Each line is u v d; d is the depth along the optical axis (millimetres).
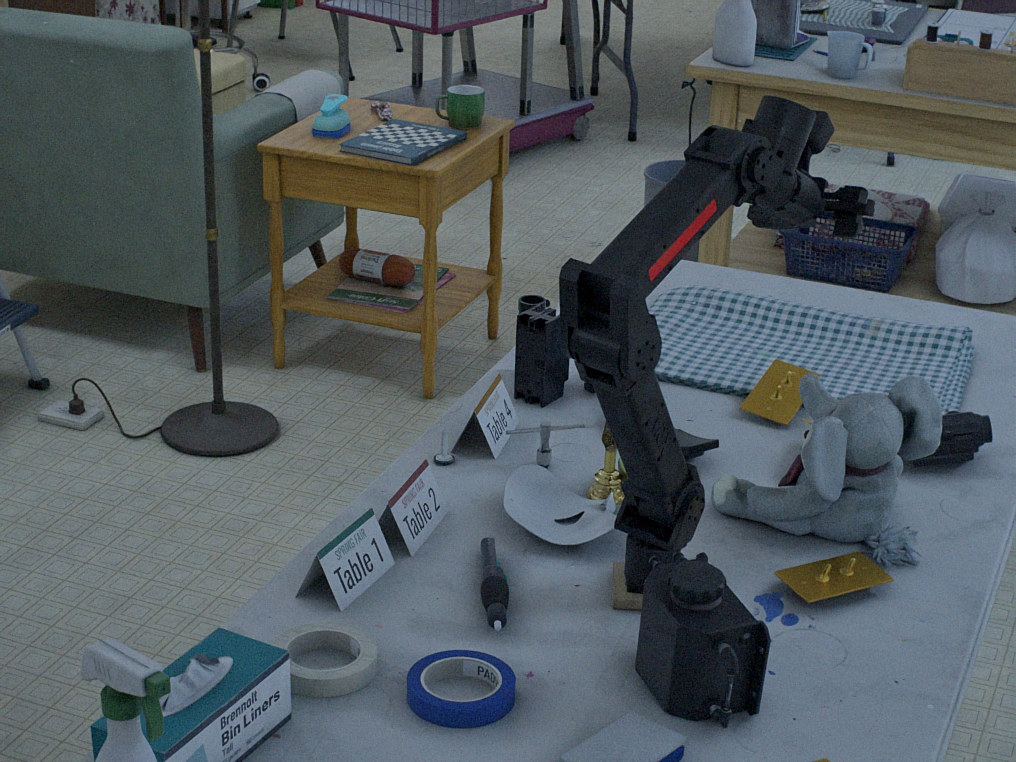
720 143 1857
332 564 1978
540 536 2101
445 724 1784
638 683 1864
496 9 5489
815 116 1925
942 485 2287
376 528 2056
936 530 2178
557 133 5894
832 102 3900
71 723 2961
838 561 2063
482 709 1779
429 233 3977
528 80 5719
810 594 1995
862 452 2061
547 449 2289
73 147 4048
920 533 2171
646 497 1958
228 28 7355
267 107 4254
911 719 1814
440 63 6916
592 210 5393
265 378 4235
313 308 4177
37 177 4146
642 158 5880
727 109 3989
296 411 4077
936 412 2104
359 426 4017
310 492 3728
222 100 5413
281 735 1763
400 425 4027
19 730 2936
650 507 1976
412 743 1758
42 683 3064
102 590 3349
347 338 4463
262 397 4139
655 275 1786
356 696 1829
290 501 3690
